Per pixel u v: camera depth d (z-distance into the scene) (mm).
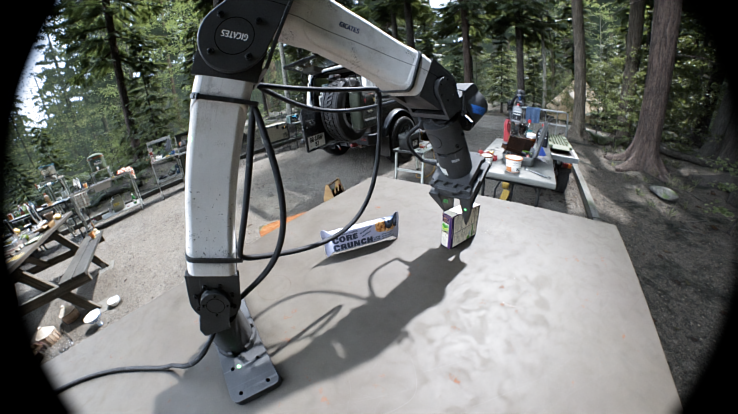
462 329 284
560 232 442
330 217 615
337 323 316
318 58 3051
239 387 202
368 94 2642
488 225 512
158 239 2337
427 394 206
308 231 559
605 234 398
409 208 624
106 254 1980
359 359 259
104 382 163
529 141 1529
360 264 438
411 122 4108
